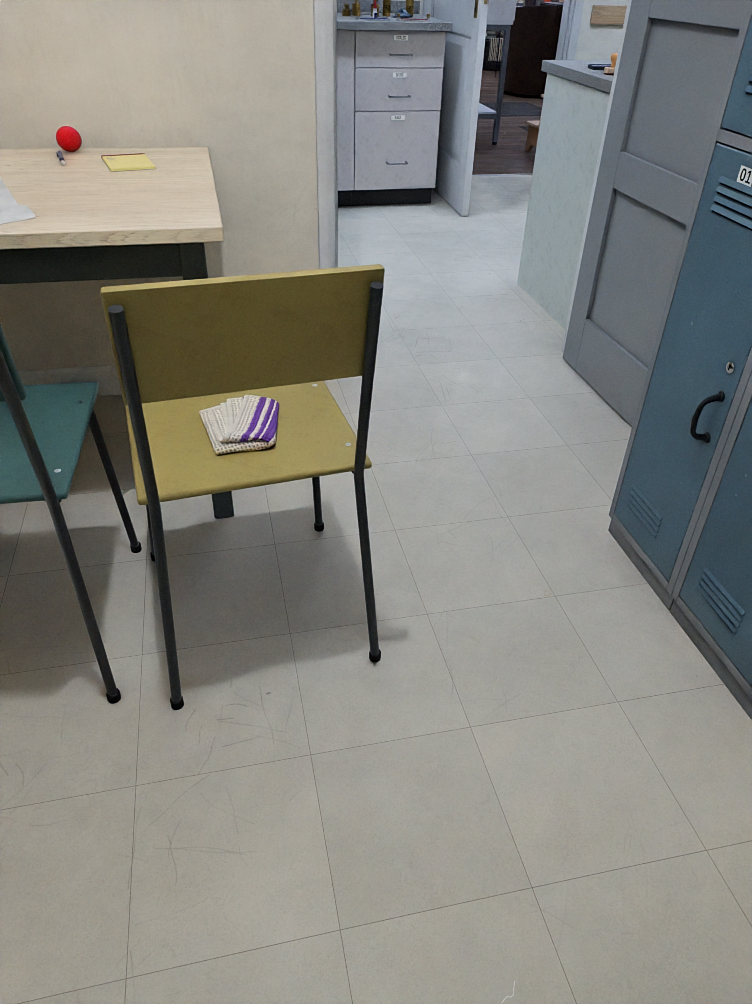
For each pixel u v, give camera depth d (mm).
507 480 2077
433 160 4209
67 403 1437
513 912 1135
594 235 2404
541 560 1802
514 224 4105
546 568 1779
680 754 1370
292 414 1427
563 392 2513
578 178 2715
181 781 1297
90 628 1334
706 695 1482
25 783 1288
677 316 1509
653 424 1634
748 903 1157
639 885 1174
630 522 1773
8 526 1853
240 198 2160
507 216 4229
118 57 1902
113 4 1838
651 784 1318
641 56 2071
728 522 1422
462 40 3926
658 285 2126
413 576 1743
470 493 2021
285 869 1178
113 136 2001
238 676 1488
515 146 5821
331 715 1417
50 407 1423
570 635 1603
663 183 2030
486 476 2090
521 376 2602
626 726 1416
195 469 1266
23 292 2183
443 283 3330
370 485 2039
